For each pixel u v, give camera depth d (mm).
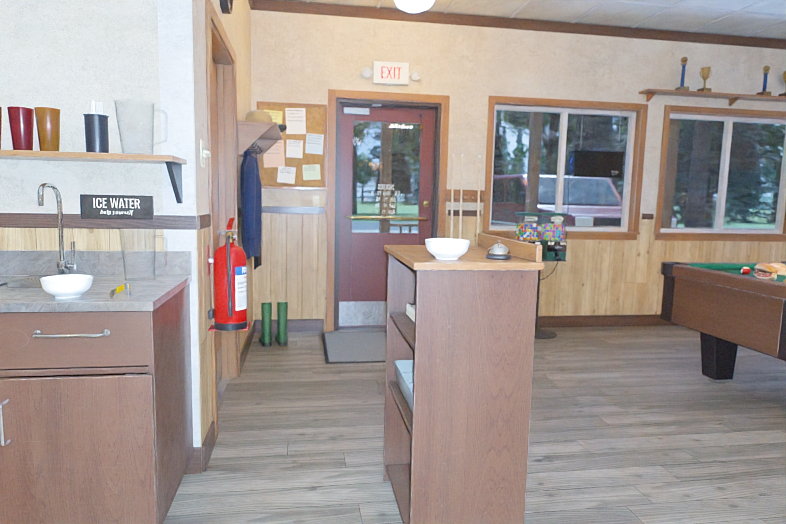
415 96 4859
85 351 1704
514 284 1730
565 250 4935
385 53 4788
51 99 2140
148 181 2233
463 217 5082
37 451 1699
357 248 5050
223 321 2440
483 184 5073
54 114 2148
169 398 1948
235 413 3073
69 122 2160
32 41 2104
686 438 2873
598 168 5265
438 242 1717
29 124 2138
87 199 2188
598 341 4851
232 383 3562
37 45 2109
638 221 5352
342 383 3608
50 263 2183
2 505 1702
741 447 2779
